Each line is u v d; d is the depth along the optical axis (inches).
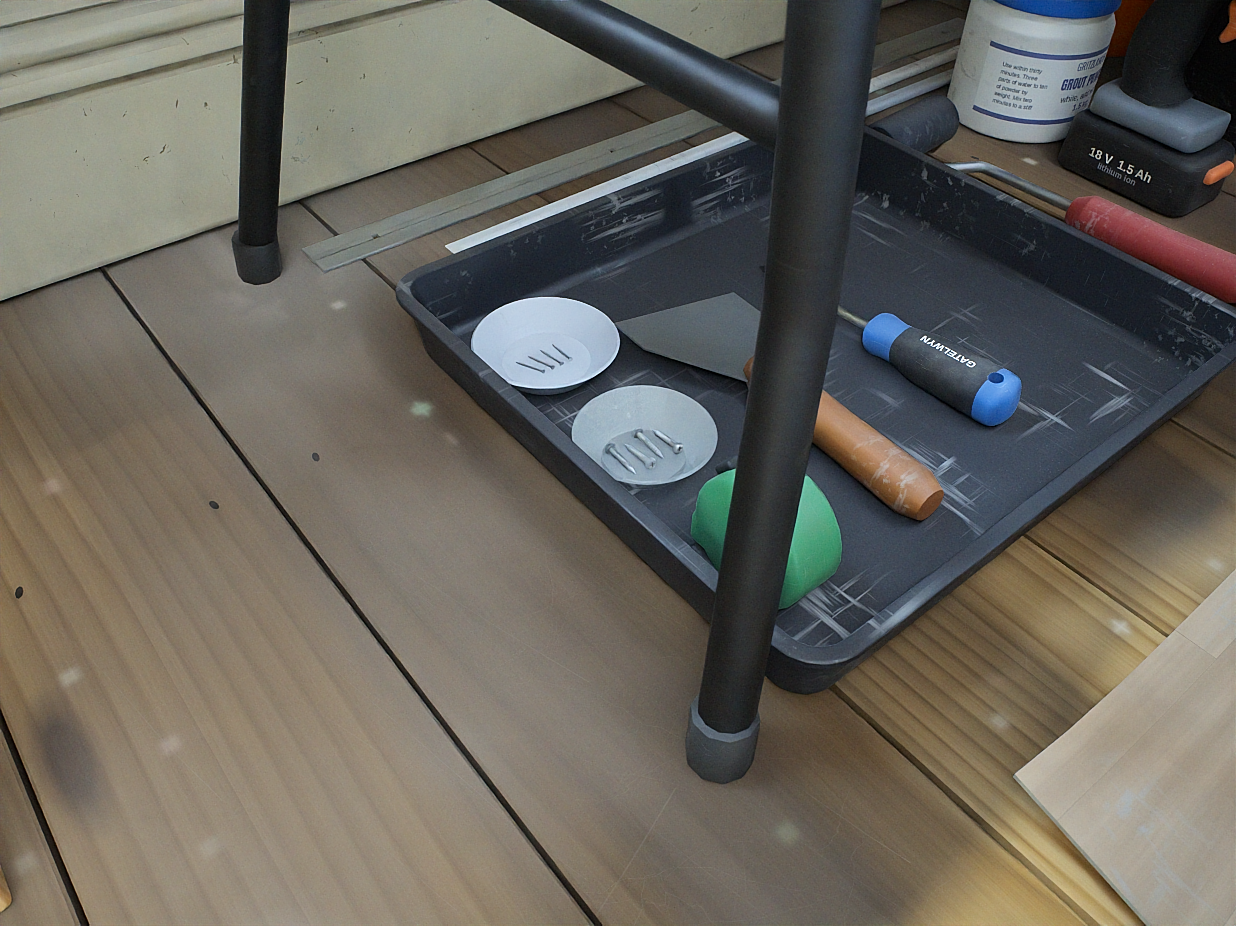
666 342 24.30
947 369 23.28
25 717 17.60
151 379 24.33
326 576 20.07
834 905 15.54
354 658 18.66
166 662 18.49
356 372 24.66
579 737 17.57
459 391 24.22
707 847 16.18
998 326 26.31
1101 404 24.12
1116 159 31.33
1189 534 21.32
